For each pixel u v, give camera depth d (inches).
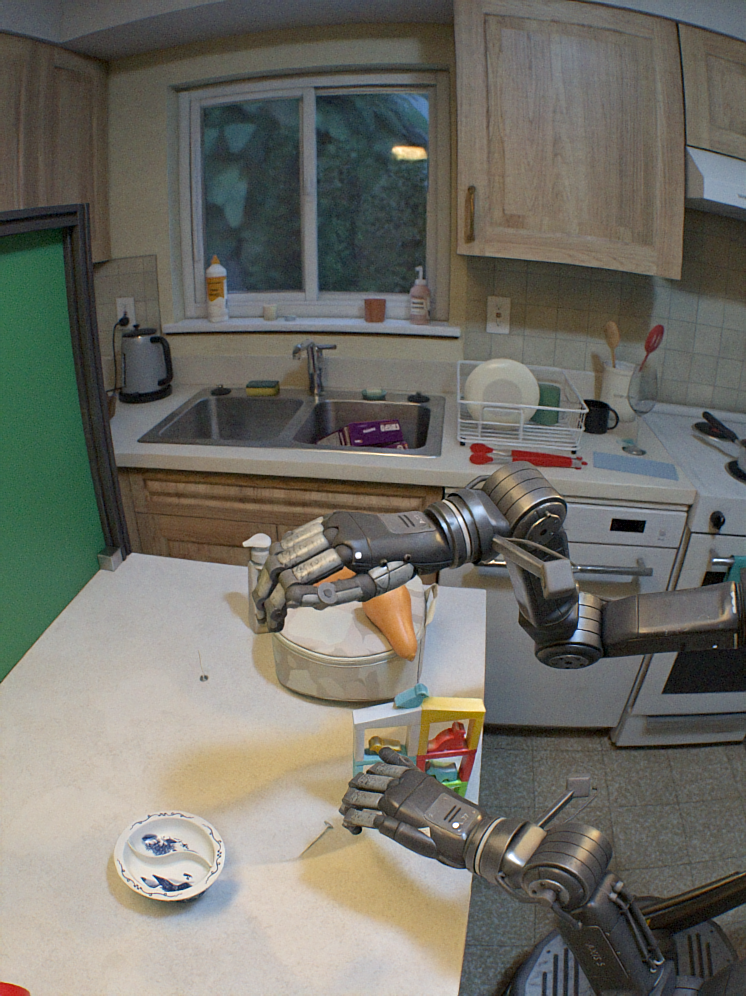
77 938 19.59
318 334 75.07
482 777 64.44
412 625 32.35
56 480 40.76
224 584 45.90
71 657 37.59
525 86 46.48
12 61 43.50
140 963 19.00
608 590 56.47
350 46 57.27
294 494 58.82
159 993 17.73
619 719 63.90
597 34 42.03
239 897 22.85
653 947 15.17
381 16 52.67
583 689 62.54
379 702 34.78
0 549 34.87
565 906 15.31
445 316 74.55
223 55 59.54
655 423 66.07
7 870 22.20
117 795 27.76
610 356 69.18
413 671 34.36
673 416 68.80
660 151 46.51
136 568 47.74
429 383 74.68
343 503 58.19
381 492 56.96
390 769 21.85
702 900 30.79
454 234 66.58
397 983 18.82
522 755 67.02
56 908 20.86
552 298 67.49
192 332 77.07
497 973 41.43
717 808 54.83
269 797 28.40
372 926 21.57
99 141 64.09
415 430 71.67
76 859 23.69
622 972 14.70
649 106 44.65
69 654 37.85
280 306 77.51
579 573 56.19
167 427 65.05
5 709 32.52
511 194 52.07
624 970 14.66
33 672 35.90
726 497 48.55
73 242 37.02
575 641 27.35
